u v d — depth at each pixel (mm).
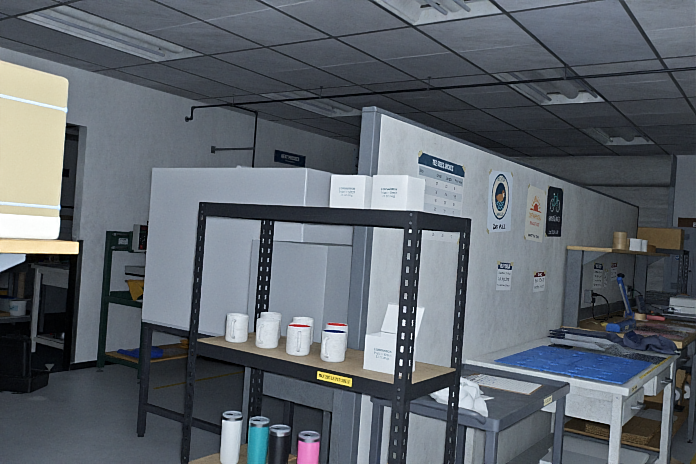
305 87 6026
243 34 4494
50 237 988
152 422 4602
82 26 4767
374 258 2464
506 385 2792
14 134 932
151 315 4227
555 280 4331
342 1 3729
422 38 4316
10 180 931
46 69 5631
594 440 4336
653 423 4570
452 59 4762
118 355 5926
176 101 6809
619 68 4681
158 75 5940
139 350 5669
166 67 5611
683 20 3646
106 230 6206
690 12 3520
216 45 4816
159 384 5690
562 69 4926
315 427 4755
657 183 8292
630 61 4479
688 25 3718
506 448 3744
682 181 8393
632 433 4276
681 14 3558
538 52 4431
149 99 6528
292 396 2721
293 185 3614
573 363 3193
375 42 4478
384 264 2526
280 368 2116
